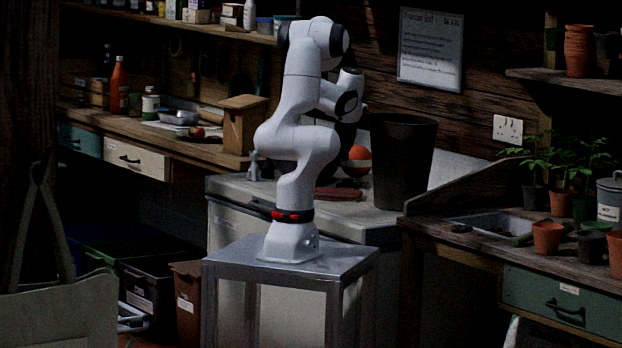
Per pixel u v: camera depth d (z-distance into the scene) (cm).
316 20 469.9
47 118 261.1
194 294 613.9
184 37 686.7
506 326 530.1
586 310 411.5
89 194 777.7
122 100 668.2
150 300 635.6
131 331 353.9
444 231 455.2
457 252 453.9
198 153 590.9
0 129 256.3
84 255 680.7
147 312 639.4
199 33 676.0
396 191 504.6
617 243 401.3
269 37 598.4
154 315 634.8
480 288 513.3
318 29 458.2
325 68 478.1
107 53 750.7
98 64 726.9
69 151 777.0
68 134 684.5
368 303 472.8
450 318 507.6
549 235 427.1
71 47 767.7
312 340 509.2
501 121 522.8
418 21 554.9
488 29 526.0
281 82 628.3
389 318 492.0
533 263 424.7
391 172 503.7
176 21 652.5
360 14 583.8
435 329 504.5
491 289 516.4
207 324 453.1
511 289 435.5
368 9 579.5
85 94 685.2
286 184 452.1
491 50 525.6
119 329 352.1
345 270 442.1
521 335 489.0
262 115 580.0
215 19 650.4
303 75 450.7
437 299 502.7
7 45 254.4
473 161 537.8
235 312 546.8
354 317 489.2
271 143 450.9
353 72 498.4
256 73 641.6
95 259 663.5
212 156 582.8
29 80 257.9
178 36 684.8
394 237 487.2
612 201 452.8
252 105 574.2
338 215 497.9
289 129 450.6
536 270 426.5
